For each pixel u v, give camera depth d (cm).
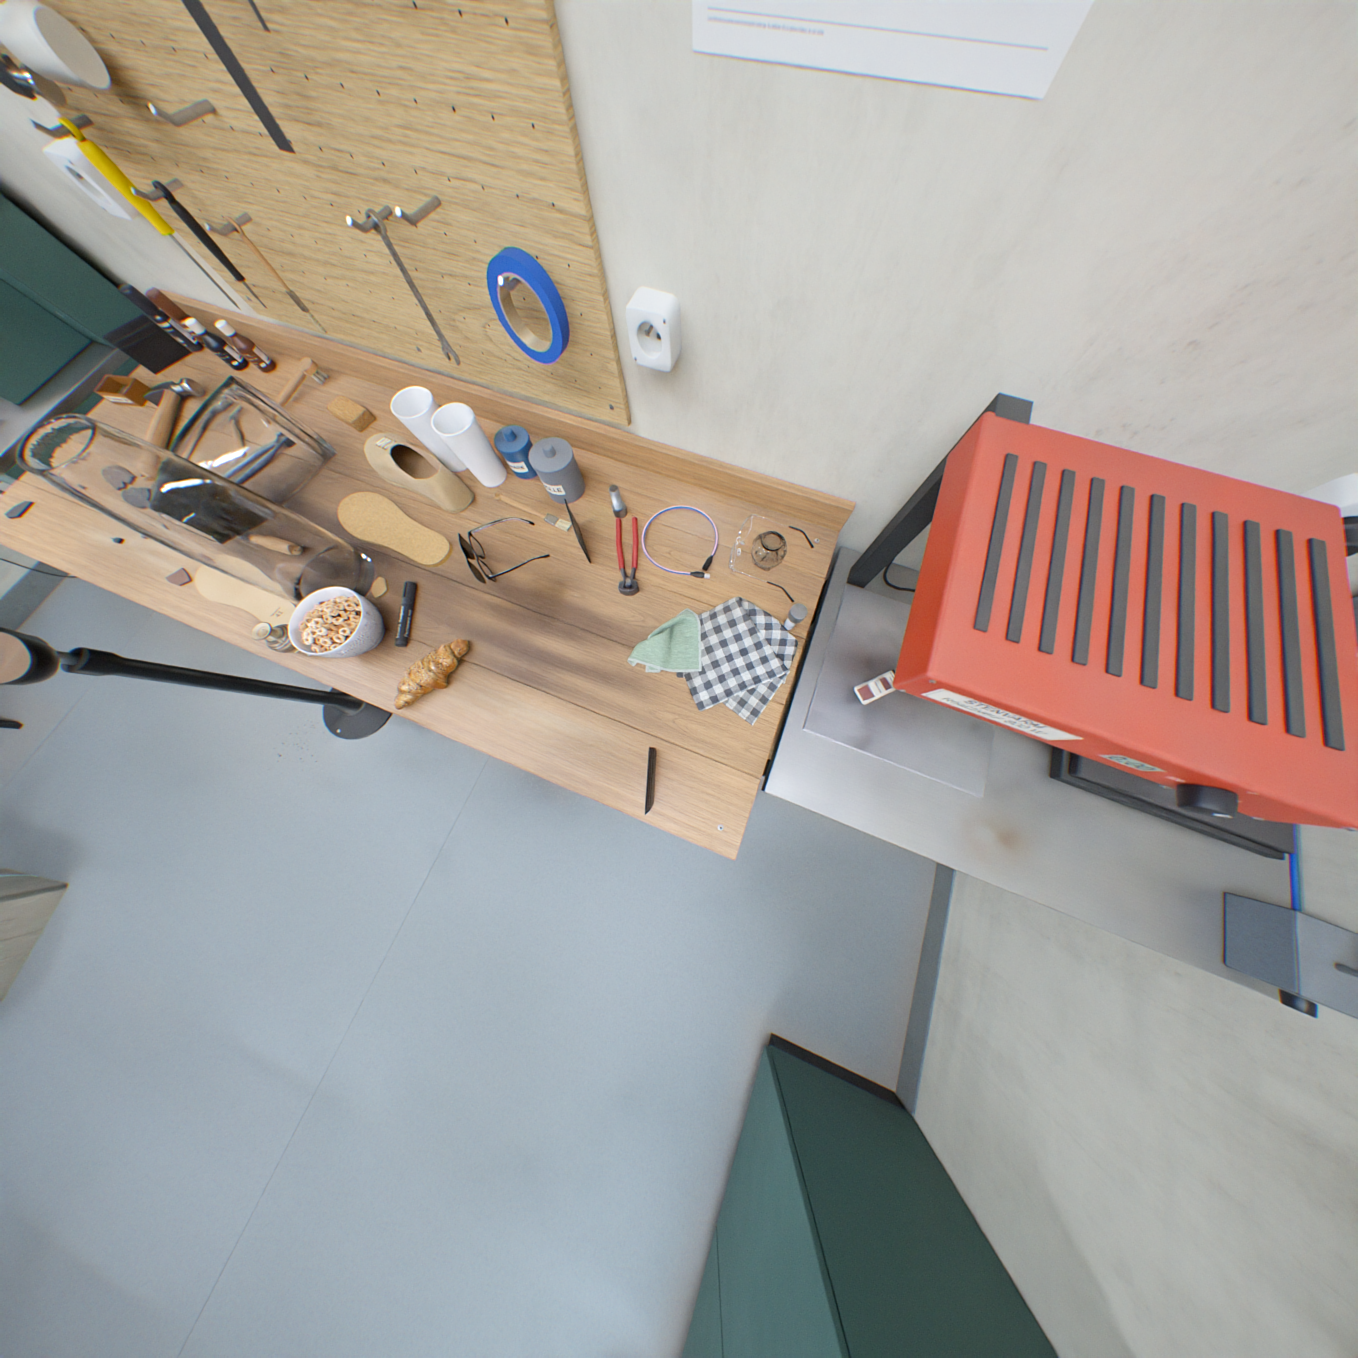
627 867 133.4
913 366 41.5
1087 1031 76.4
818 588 64.3
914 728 62.2
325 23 32.9
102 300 78.6
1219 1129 57.0
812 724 62.5
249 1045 120.1
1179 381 34.8
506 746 57.3
